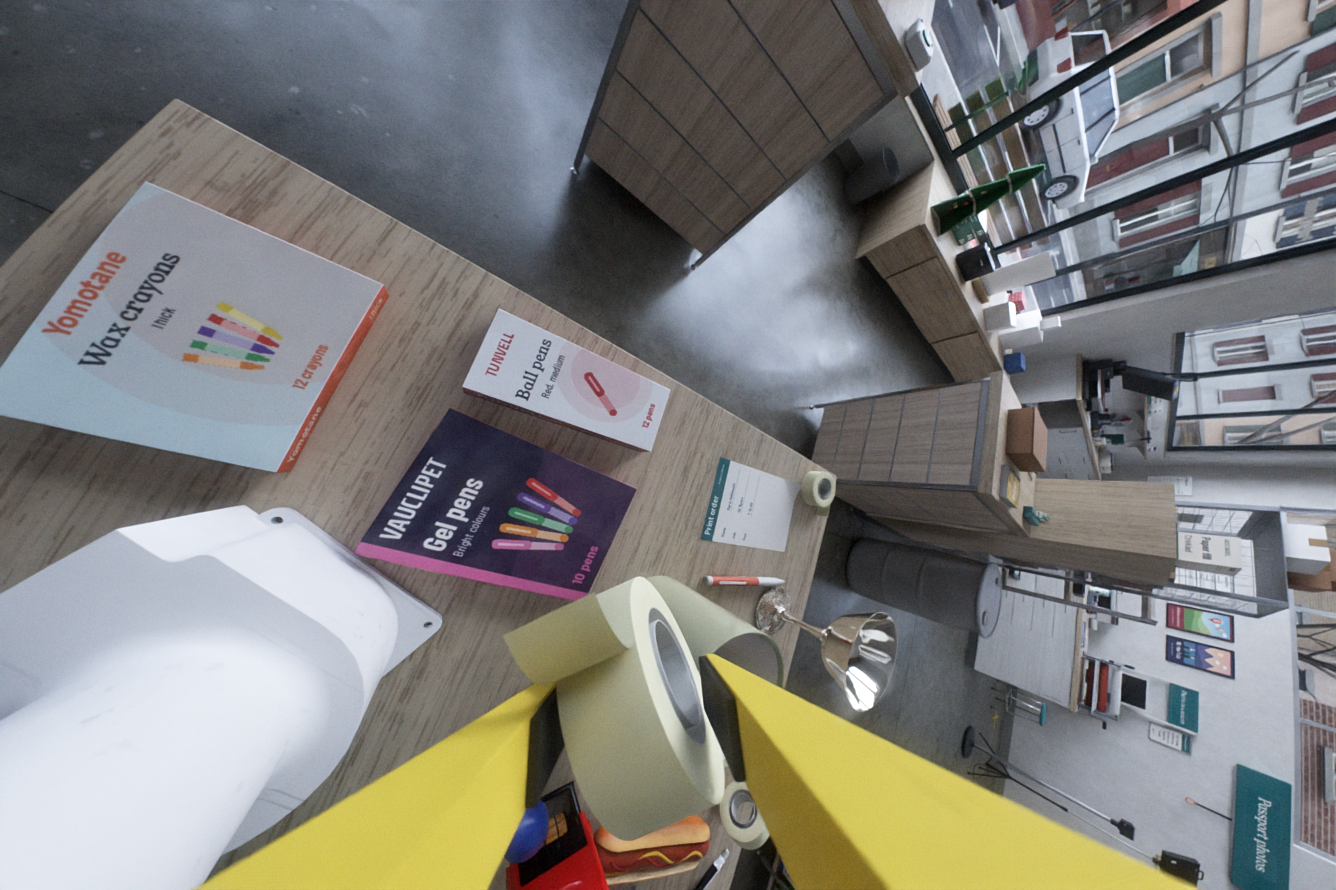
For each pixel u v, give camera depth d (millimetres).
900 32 664
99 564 101
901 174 2239
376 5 874
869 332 2436
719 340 1601
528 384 228
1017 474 1344
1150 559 1259
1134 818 3519
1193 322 2498
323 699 132
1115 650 4172
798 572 428
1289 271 1945
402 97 917
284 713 118
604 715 57
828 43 699
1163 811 3392
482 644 229
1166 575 1402
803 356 1975
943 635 3249
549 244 1158
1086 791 3873
